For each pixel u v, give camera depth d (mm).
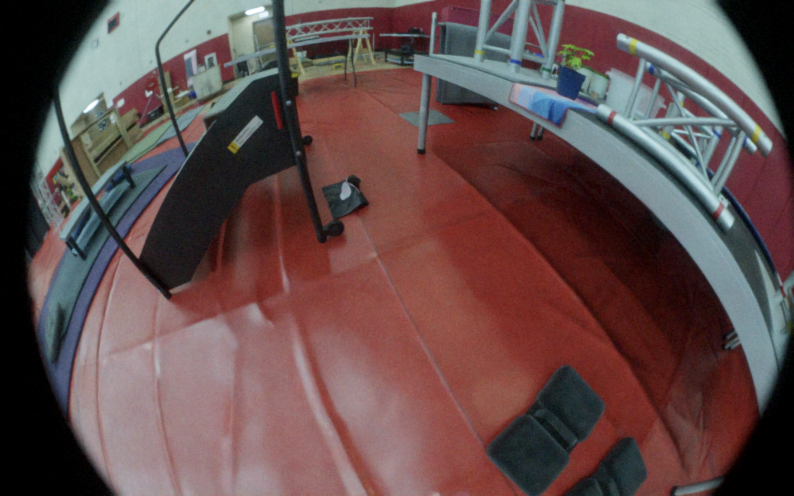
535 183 1337
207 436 395
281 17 344
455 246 966
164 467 231
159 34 2396
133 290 652
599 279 880
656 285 855
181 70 4017
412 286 836
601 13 1605
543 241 1014
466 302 803
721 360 449
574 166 1593
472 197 1187
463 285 847
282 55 422
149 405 365
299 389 574
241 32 4955
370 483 416
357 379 616
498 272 891
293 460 428
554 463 384
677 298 791
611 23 1584
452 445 500
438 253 938
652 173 346
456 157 1457
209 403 472
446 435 520
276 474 385
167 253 598
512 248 975
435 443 504
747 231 327
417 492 405
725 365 411
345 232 987
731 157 156
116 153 1964
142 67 2736
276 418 502
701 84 158
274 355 630
